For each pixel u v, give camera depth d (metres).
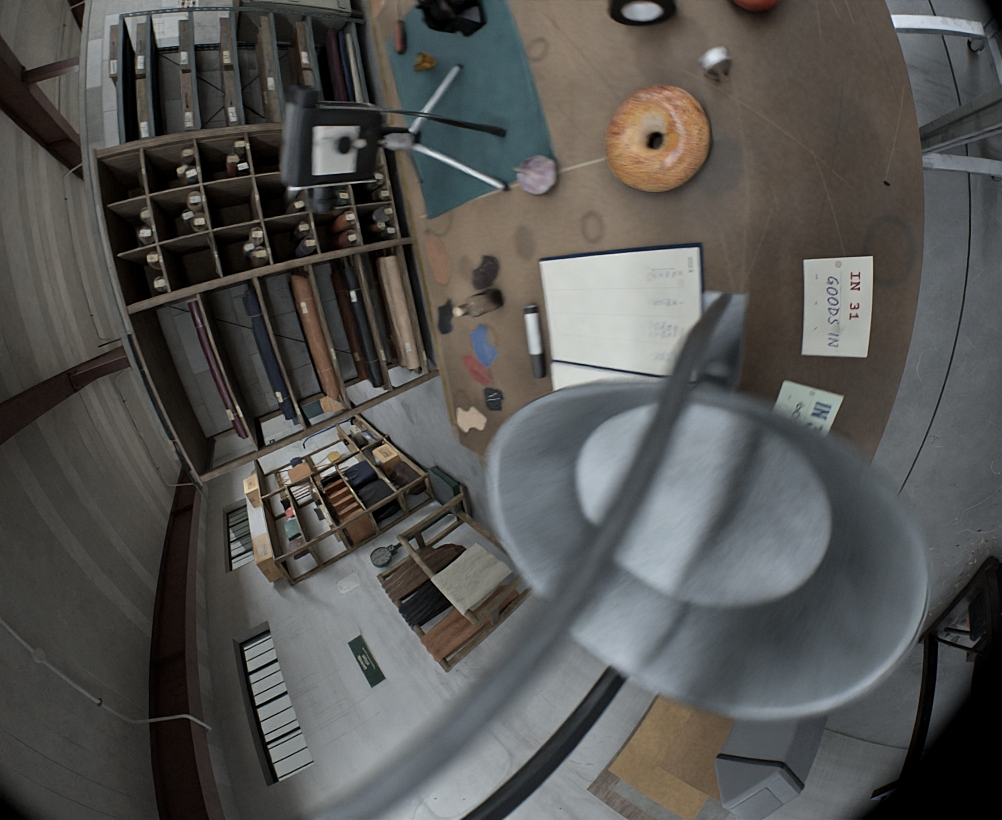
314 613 2.184
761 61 0.158
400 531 3.095
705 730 0.722
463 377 0.749
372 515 3.002
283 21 1.614
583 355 0.449
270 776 0.859
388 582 2.307
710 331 0.068
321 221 2.119
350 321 2.318
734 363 0.121
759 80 0.169
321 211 0.429
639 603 0.182
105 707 0.491
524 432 0.189
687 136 0.219
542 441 0.202
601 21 0.257
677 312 0.317
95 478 1.536
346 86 1.896
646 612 0.174
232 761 0.864
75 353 1.780
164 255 1.331
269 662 1.768
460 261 0.624
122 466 2.000
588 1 0.254
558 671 1.475
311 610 2.214
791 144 0.171
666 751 0.723
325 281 2.405
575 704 1.224
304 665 1.699
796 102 0.151
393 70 0.581
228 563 2.837
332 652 1.823
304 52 1.670
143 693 0.784
